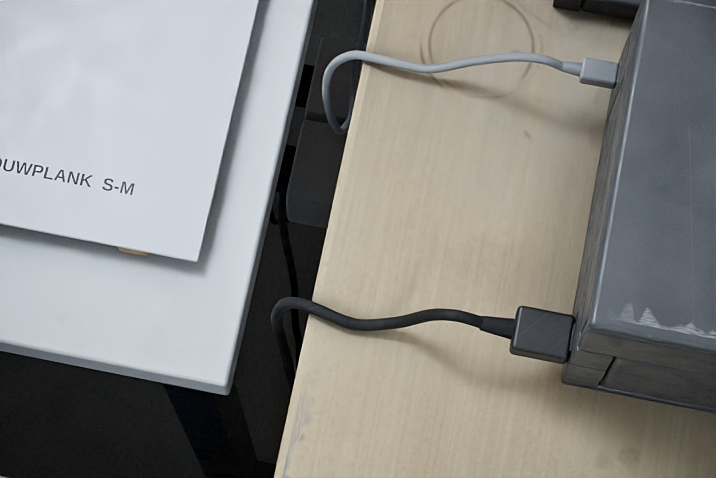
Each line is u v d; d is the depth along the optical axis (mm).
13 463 2005
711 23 1024
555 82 1167
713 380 1028
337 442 1102
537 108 1162
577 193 1146
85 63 1261
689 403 1090
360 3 2158
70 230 1228
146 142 1245
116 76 1258
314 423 1105
